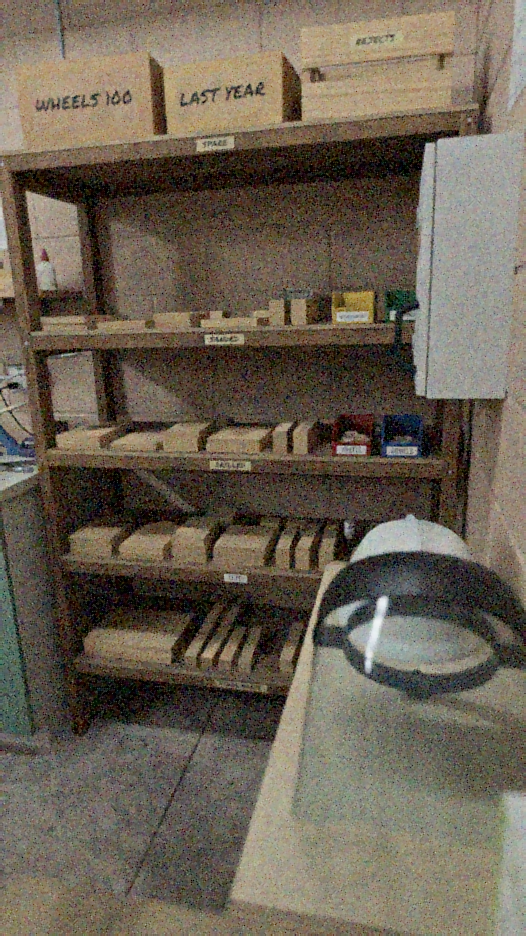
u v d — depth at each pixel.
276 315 1.527
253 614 2.185
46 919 0.416
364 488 2.049
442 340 1.039
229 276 1.961
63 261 2.073
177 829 1.649
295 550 1.689
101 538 1.828
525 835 0.297
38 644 1.891
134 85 1.478
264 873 0.510
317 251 1.880
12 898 0.432
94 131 1.524
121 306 2.069
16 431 2.294
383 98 1.371
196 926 0.408
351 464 1.567
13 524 1.750
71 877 1.518
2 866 1.555
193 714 2.114
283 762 0.634
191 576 1.763
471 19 1.633
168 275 2.004
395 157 1.704
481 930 0.459
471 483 1.477
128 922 0.412
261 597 2.249
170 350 2.072
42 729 1.960
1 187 1.576
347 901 0.484
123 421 2.015
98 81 1.490
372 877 0.504
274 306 1.522
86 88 1.499
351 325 1.473
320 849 0.531
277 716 2.090
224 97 1.433
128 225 1.990
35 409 1.729
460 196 0.975
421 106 1.361
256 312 1.794
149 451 1.697
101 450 1.728
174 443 1.688
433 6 1.644
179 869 1.531
